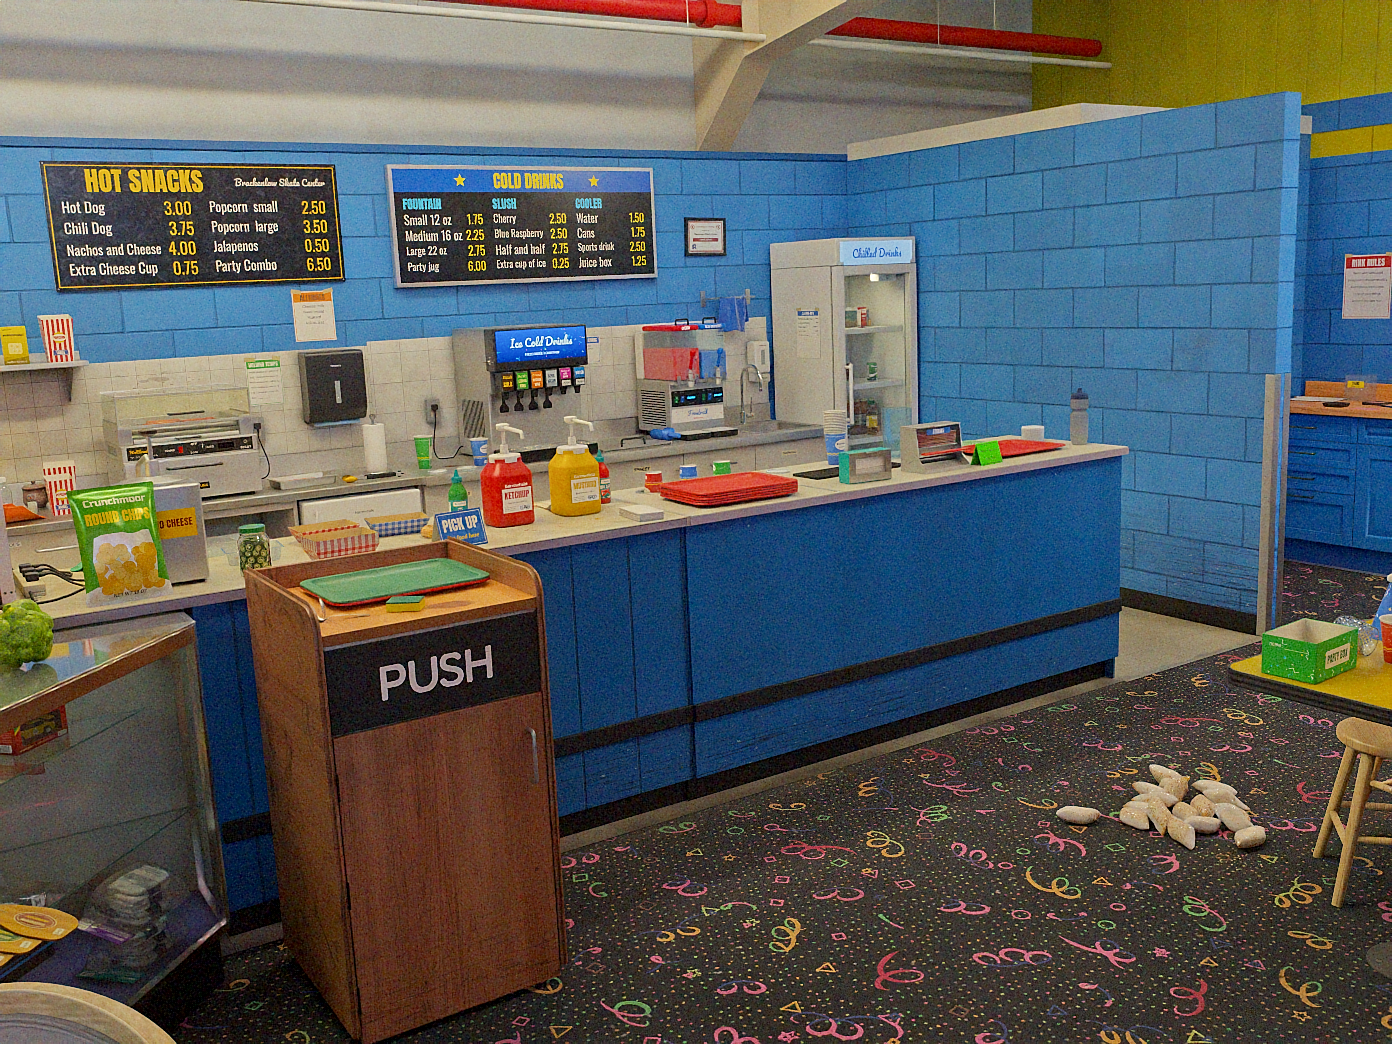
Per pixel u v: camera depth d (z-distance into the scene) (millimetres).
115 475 5619
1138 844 3921
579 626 4018
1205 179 5944
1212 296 5995
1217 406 6051
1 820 3286
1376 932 3352
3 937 2767
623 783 4184
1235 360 5941
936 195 7385
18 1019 1865
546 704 3151
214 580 3494
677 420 7085
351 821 2914
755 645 4397
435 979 3082
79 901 3415
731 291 7640
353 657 2870
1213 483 6125
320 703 2837
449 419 6760
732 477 4633
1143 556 6520
